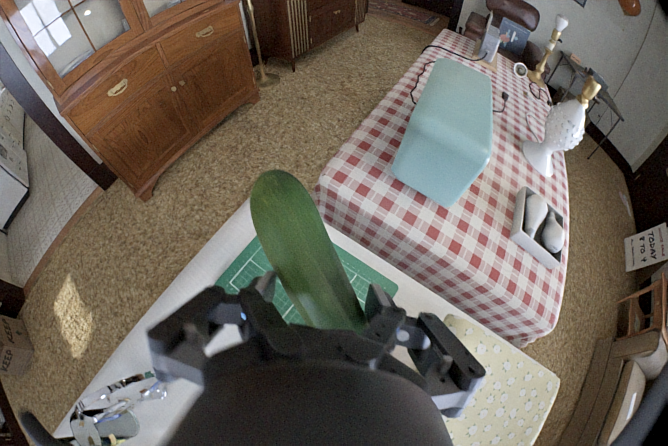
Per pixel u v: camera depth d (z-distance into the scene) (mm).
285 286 164
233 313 124
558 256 283
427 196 389
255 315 97
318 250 160
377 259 370
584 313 674
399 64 1921
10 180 1377
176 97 1180
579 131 258
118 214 1389
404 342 111
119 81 861
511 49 1294
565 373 549
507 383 209
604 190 1017
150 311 364
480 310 382
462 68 356
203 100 1345
